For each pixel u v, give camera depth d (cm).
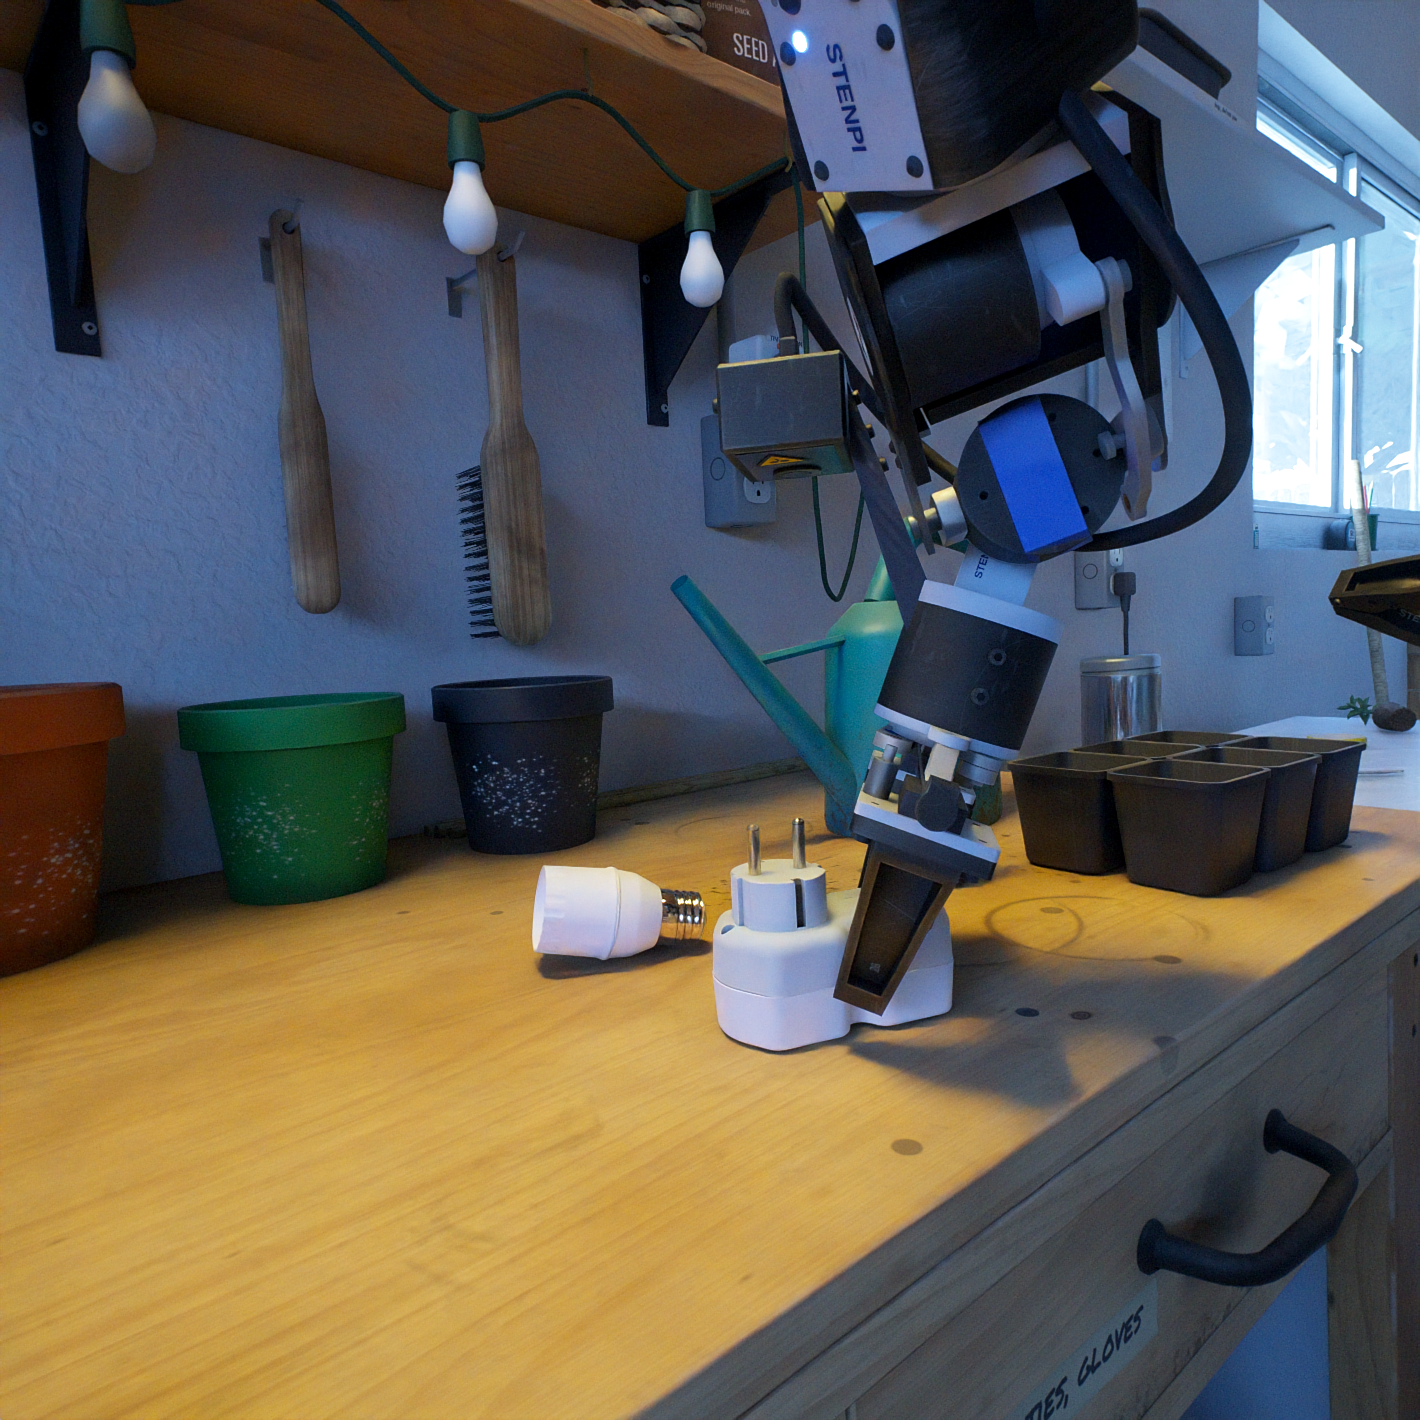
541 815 68.4
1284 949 43.6
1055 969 42.4
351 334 73.8
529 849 68.7
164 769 66.6
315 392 68.2
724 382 35.6
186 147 66.5
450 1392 20.6
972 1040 35.8
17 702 46.7
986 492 35.4
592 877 44.9
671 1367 20.9
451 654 79.8
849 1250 24.4
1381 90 218.4
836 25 24.6
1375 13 213.9
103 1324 23.3
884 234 28.1
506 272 73.3
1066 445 34.8
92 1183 29.3
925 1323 26.0
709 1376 21.1
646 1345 21.6
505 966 46.0
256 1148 30.7
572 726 68.6
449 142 54.4
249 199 69.1
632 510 91.1
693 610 60.6
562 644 86.6
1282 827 55.1
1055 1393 36.0
